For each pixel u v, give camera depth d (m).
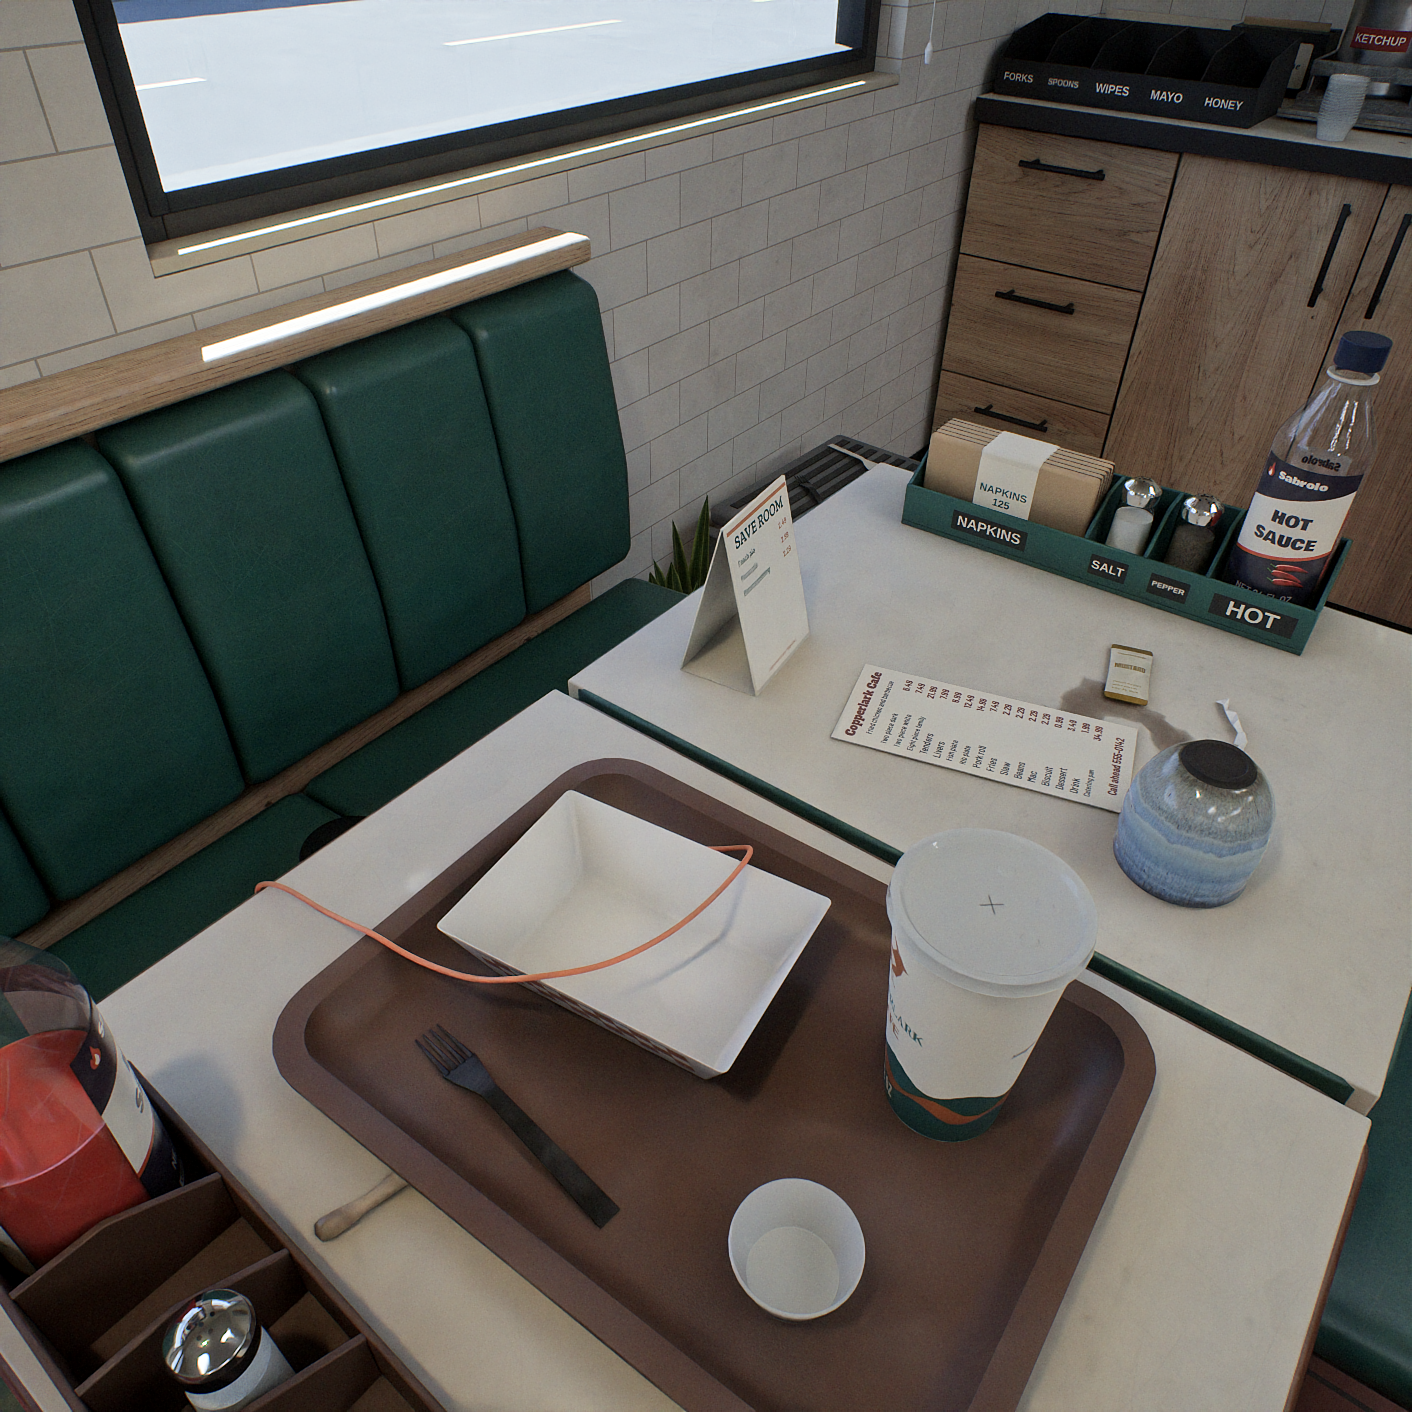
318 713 1.172
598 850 0.689
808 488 1.841
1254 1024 0.623
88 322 0.972
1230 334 2.035
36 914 0.993
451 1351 0.481
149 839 1.059
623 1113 0.570
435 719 1.284
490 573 1.306
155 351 0.998
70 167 0.913
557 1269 0.489
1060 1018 0.610
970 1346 0.480
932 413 2.551
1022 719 0.832
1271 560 0.890
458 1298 0.499
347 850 0.717
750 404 1.903
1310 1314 0.500
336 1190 0.538
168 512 0.977
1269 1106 0.582
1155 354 2.136
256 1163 0.548
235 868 1.091
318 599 1.120
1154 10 2.357
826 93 1.723
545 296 1.276
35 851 0.975
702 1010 0.620
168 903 1.056
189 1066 0.590
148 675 0.999
